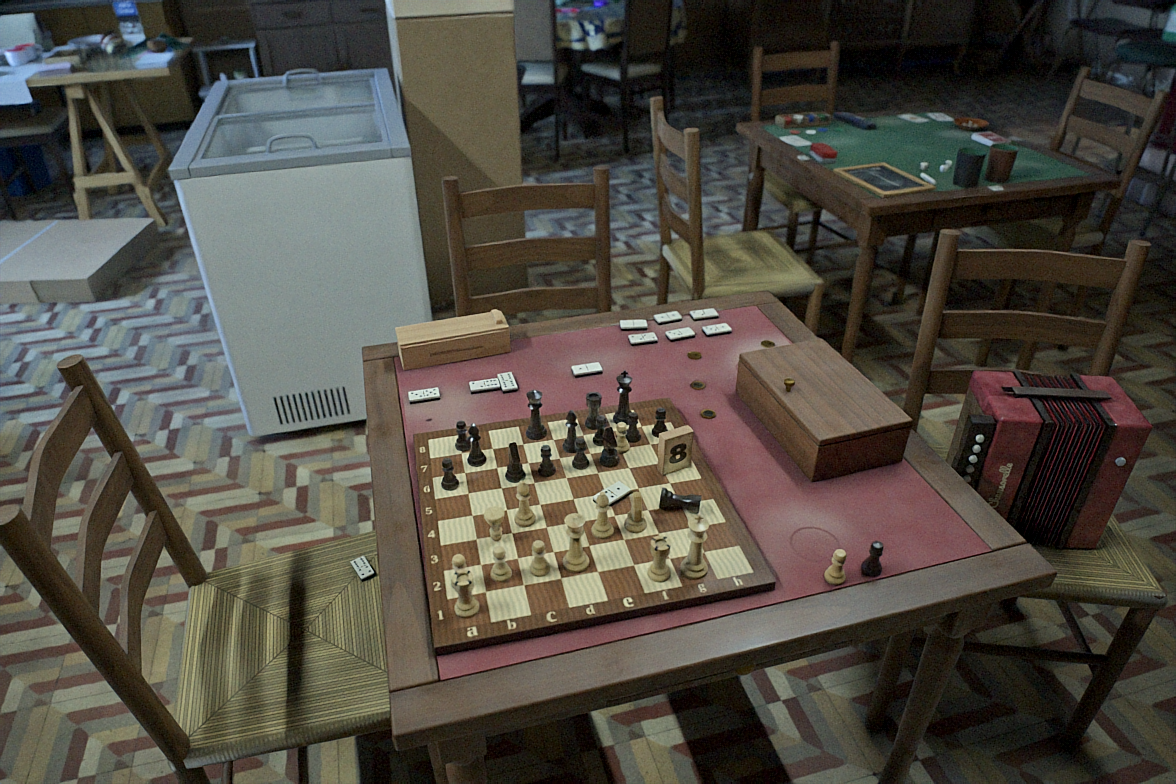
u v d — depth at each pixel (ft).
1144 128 7.849
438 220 9.661
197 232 6.616
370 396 4.245
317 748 5.169
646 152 15.722
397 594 3.091
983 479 4.320
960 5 20.328
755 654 2.874
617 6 15.552
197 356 9.362
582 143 16.268
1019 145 7.905
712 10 20.439
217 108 7.955
